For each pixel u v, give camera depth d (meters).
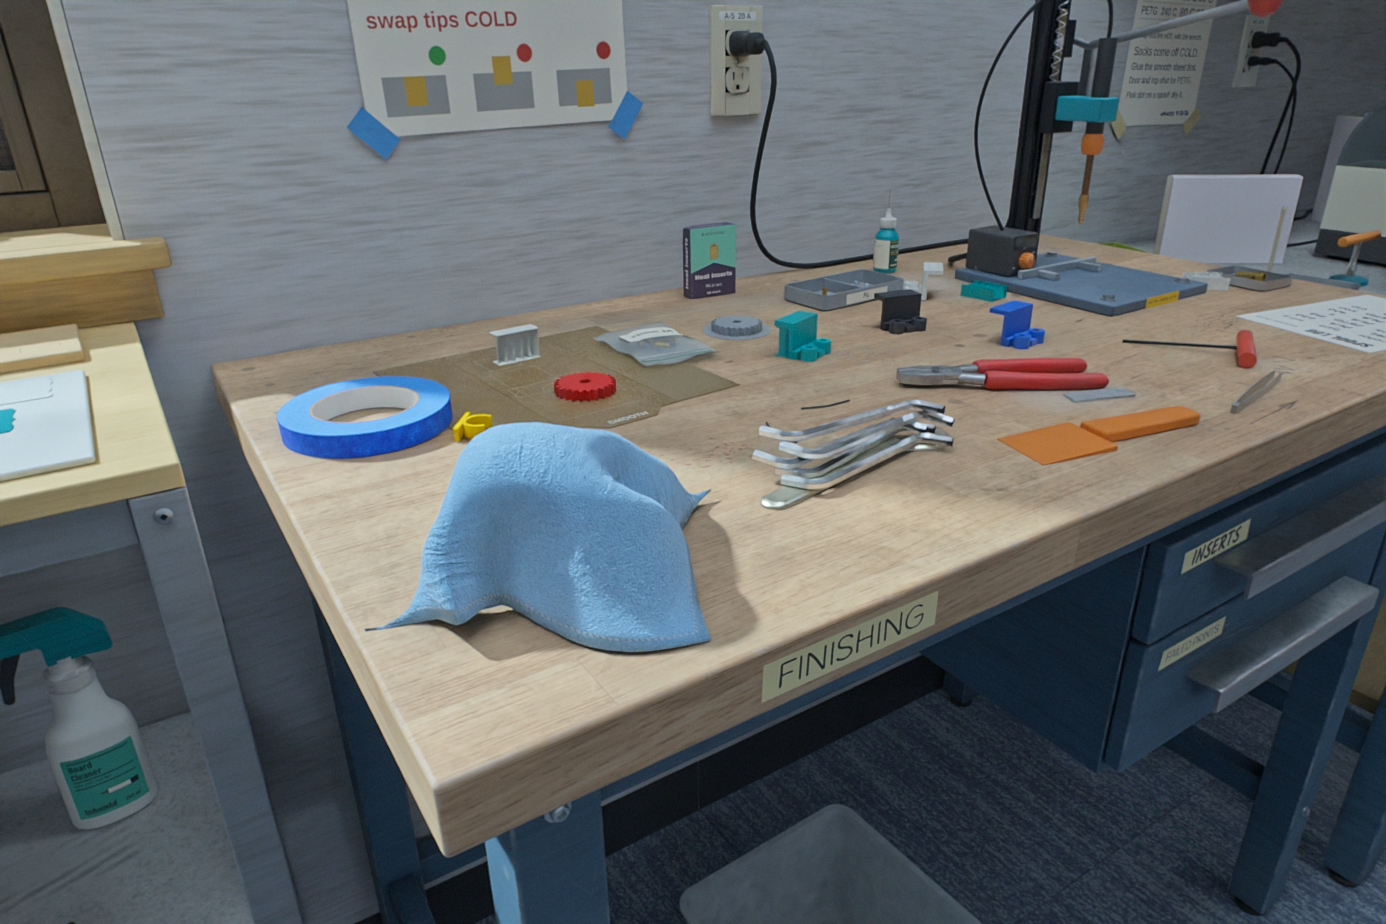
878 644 0.487
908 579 0.495
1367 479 0.926
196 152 0.794
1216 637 0.848
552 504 0.437
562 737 0.386
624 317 0.985
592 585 0.439
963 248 1.304
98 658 0.889
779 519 0.559
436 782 0.361
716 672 0.426
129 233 0.786
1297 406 0.724
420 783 0.381
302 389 0.784
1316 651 1.111
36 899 0.740
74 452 0.525
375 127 0.862
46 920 0.722
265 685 0.992
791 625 0.456
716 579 0.496
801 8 1.077
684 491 0.558
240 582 0.940
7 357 0.680
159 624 0.910
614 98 0.984
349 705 0.975
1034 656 0.880
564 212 0.999
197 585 0.553
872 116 1.189
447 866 1.137
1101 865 1.359
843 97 1.154
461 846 0.376
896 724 1.646
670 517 0.470
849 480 0.608
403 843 1.076
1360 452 0.900
